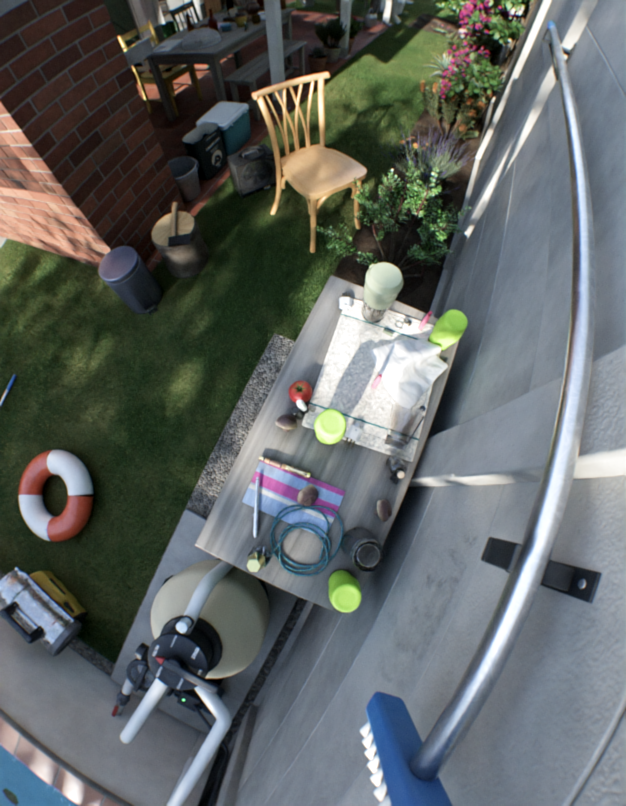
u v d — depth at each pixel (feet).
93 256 6.261
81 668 4.403
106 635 4.845
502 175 3.974
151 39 6.580
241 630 3.335
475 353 2.865
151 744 3.548
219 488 5.531
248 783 2.461
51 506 5.471
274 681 4.500
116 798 2.304
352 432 2.608
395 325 2.882
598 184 1.342
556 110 2.223
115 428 5.840
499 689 0.823
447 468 2.066
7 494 5.530
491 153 5.760
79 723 3.240
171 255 5.867
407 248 6.692
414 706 1.190
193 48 5.853
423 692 1.204
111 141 4.268
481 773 0.627
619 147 1.133
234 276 6.590
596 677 0.530
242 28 6.175
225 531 2.505
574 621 0.713
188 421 5.840
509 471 1.327
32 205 4.866
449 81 6.136
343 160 5.487
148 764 3.133
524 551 0.776
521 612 0.700
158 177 5.747
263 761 2.543
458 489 2.071
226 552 2.462
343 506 2.534
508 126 4.641
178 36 6.268
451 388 3.218
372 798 0.938
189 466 5.636
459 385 2.992
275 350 6.137
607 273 1.161
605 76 1.277
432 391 2.749
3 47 1.918
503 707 0.753
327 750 1.619
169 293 6.544
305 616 4.941
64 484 5.580
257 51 9.823
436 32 10.737
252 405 5.884
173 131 8.202
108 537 5.326
